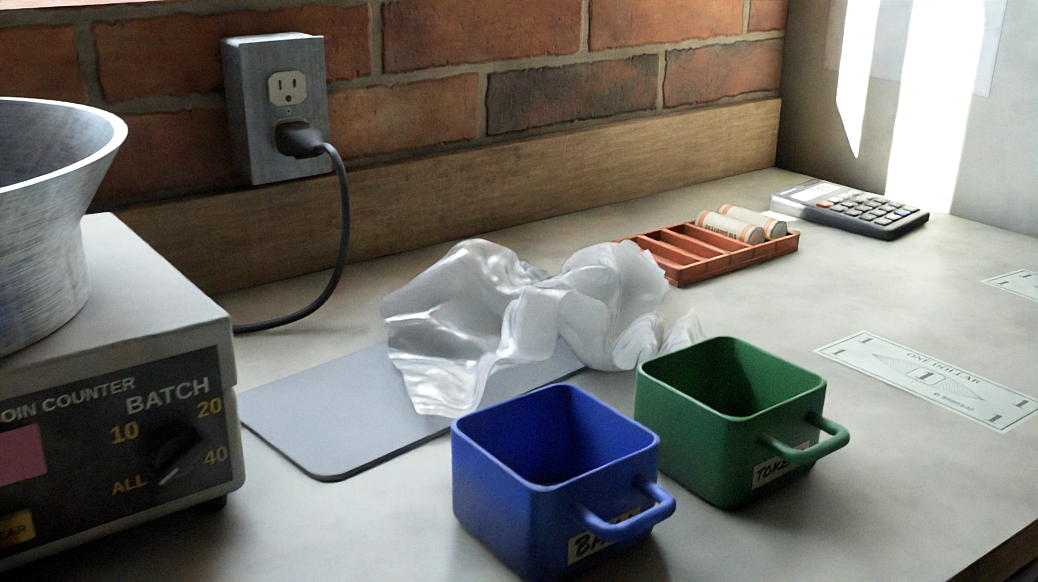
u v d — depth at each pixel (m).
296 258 0.902
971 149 1.081
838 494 0.588
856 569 0.524
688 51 1.152
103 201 0.804
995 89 1.045
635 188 1.138
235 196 0.847
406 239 0.968
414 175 0.951
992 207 1.076
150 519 0.535
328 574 0.517
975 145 1.076
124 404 0.503
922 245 1.001
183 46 0.803
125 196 0.813
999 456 0.629
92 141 0.556
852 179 1.213
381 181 0.930
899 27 1.117
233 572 0.518
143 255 0.607
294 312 0.832
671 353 0.624
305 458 0.613
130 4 0.769
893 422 0.668
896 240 1.015
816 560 0.530
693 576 0.517
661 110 1.155
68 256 0.509
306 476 0.602
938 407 0.688
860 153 1.195
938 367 0.743
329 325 0.808
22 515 0.484
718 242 0.971
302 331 0.797
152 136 0.811
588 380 0.722
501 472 0.502
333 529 0.553
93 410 0.494
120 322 0.514
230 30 0.822
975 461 0.623
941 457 0.627
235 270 0.869
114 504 0.517
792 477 0.595
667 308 0.846
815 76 1.223
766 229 0.971
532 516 0.489
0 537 0.480
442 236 0.993
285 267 0.898
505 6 0.979
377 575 0.516
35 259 0.480
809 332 0.803
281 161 0.835
